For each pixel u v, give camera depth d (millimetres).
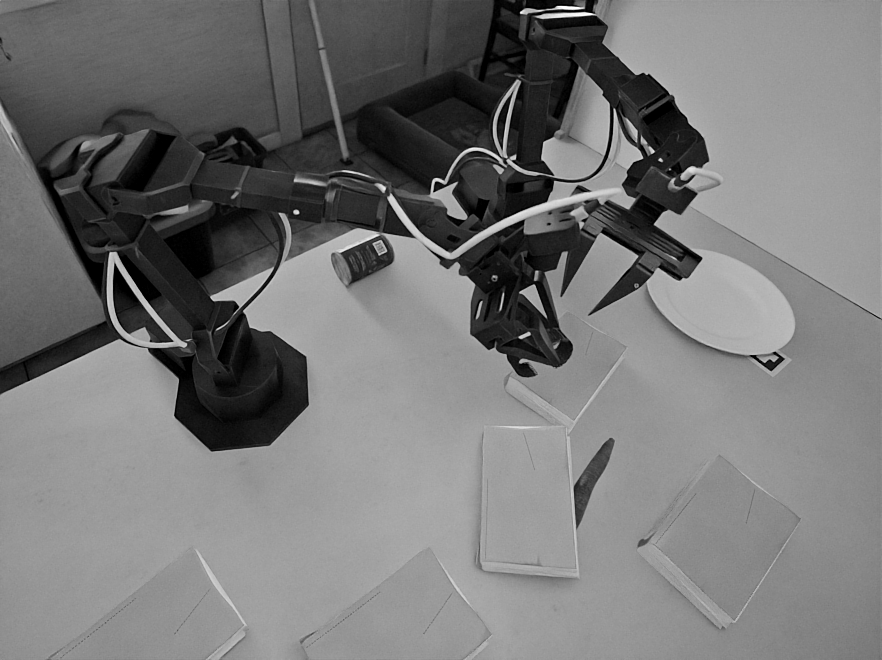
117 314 2013
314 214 510
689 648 582
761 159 975
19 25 1812
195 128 2468
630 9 1062
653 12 1027
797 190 945
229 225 2375
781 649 579
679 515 645
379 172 2658
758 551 617
